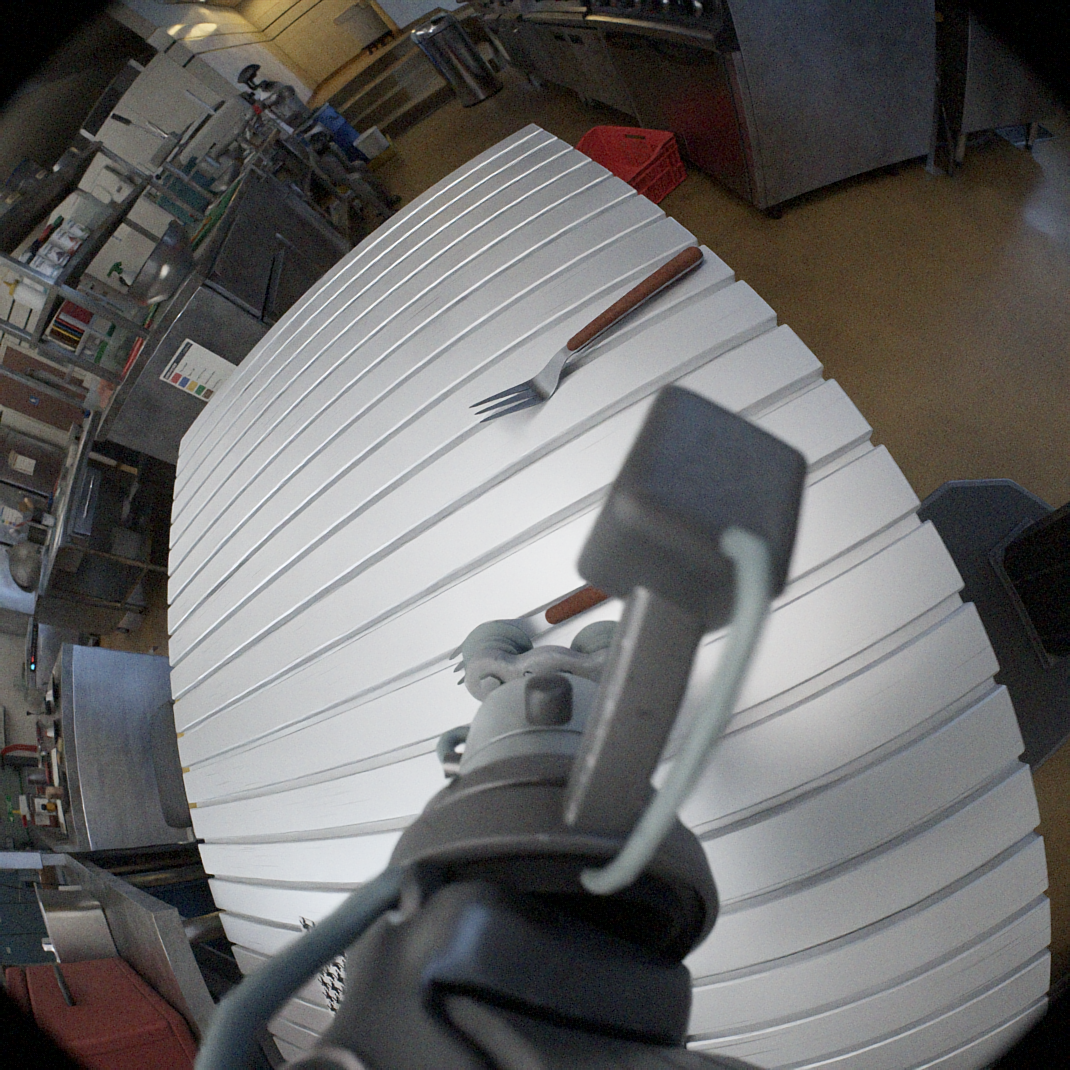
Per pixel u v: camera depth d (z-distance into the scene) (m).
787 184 0.939
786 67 0.579
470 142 2.099
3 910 1.046
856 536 0.191
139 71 1.284
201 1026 0.236
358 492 0.359
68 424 3.294
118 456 2.520
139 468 2.139
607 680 0.061
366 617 0.322
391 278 0.433
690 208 1.252
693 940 0.071
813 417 0.213
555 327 0.307
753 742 0.192
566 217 0.336
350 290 0.471
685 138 1.083
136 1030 0.174
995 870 0.108
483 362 0.330
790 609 0.200
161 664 1.171
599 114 1.643
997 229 0.709
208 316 0.961
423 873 0.058
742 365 0.238
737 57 0.569
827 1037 0.114
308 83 3.533
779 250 1.073
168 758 0.857
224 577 0.448
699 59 0.640
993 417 0.715
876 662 0.175
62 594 1.947
